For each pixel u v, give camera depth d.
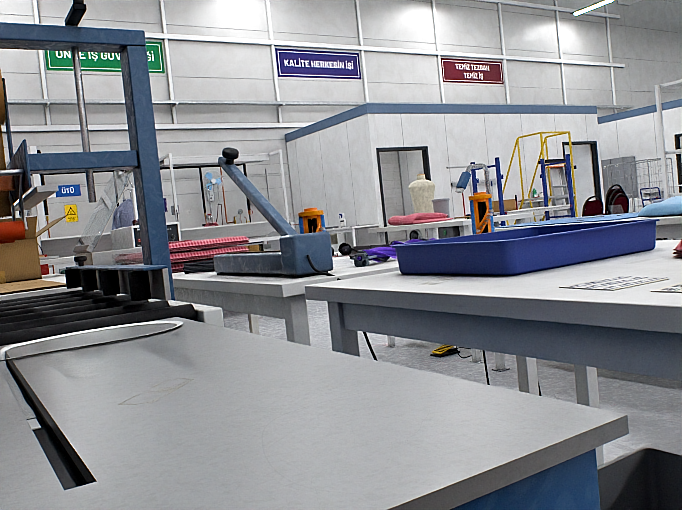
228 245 2.491
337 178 12.200
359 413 0.459
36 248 3.165
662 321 0.652
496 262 1.081
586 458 0.388
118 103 11.784
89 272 1.756
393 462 0.360
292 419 0.462
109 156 1.592
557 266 1.122
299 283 1.405
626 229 1.217
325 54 14.321
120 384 0.639
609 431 0.388
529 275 1.051
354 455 0.377
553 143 13.581
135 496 0.349
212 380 0.615
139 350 0.833
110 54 11.919
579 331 0.790
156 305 1.391
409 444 0.386
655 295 0.714
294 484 0.343
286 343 0.774
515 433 0.385
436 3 16.026
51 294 2.055
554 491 0.373
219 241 2.469
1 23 1.466
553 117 13.596
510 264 1.065
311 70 14.130
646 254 1.196
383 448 0.384
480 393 0.477
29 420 0.607
